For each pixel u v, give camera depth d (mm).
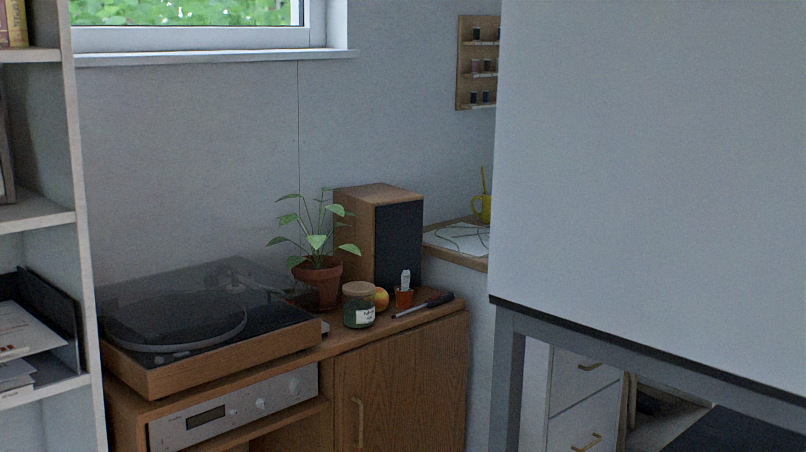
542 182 1404
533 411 2114
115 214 1810
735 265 1185
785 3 1073
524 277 1470
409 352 1971
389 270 2094
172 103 1852
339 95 2198
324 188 2011
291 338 1717
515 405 1593
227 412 1673
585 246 1364
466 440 2324
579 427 2233
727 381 1232
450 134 2552
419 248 2138
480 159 2683
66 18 1329
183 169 1908
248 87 1988
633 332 1328
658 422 2818
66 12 1327
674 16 1184
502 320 1547
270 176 2091
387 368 1926
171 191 1897
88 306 1461
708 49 1157
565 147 1358
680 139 1211
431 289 2190
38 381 1451
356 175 2303
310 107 2136
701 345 1246
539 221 1423
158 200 1878
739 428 2324
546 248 1423
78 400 1568
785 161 1109
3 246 1629
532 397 2108
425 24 2373
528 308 1482
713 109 1167
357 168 2300
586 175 1338
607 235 1330
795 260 1123
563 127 1353
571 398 2167
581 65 1308
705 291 1226
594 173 1327
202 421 1632
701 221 1210
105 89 1735
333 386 1837
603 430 2340
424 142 2475
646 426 2789
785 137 1103
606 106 1289
